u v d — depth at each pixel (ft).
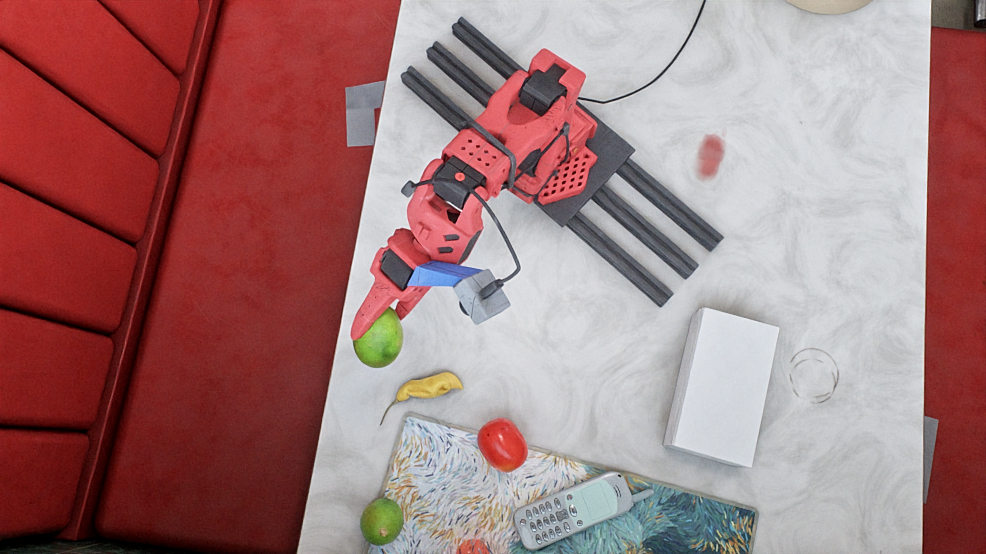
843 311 2.963
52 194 3.269
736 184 3.080
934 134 4.164
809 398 2.889
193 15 4.155
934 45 4.282
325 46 4.289
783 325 2.951
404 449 2.838
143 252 3.989
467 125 2.075
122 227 3.760
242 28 4.314
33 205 3.158
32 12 3.034
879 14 3.249
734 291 2.982
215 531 3.709
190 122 4.252
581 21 3.245
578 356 2.925
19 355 3.171
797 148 3.114
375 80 4.242
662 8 3.258
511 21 3.246
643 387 2.899
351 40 4.297
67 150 3.311
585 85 3.179
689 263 2.939
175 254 4.020
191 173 4.121
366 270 3.003
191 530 3.710
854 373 2.910
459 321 2.957
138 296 3.942
